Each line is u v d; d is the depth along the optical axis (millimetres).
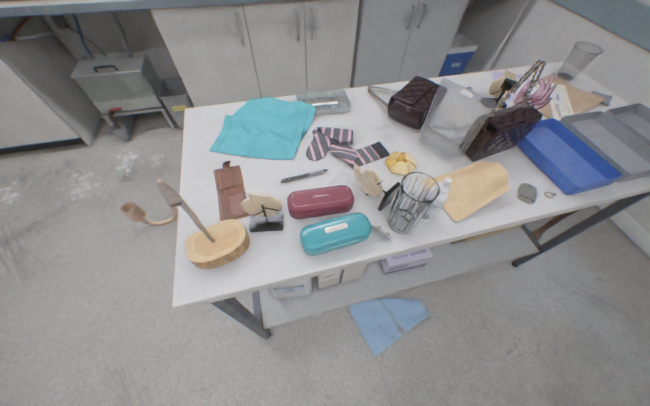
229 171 695
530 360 1261
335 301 1169
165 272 1442
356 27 1752
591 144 766
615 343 1318
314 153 745
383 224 625
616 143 816
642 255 1608
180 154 1953
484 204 644
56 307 1321
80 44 1915
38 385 1139
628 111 913
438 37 1966
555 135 827
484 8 2281
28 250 1486
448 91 829
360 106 888
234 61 1724
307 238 548
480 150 709
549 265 1548
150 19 1904
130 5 1342
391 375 1206
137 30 1936
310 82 1990
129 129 2034
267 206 554
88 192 1727
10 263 1440
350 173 714
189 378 1173
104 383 1151
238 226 565
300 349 1253
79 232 1561
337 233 557
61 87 1783
